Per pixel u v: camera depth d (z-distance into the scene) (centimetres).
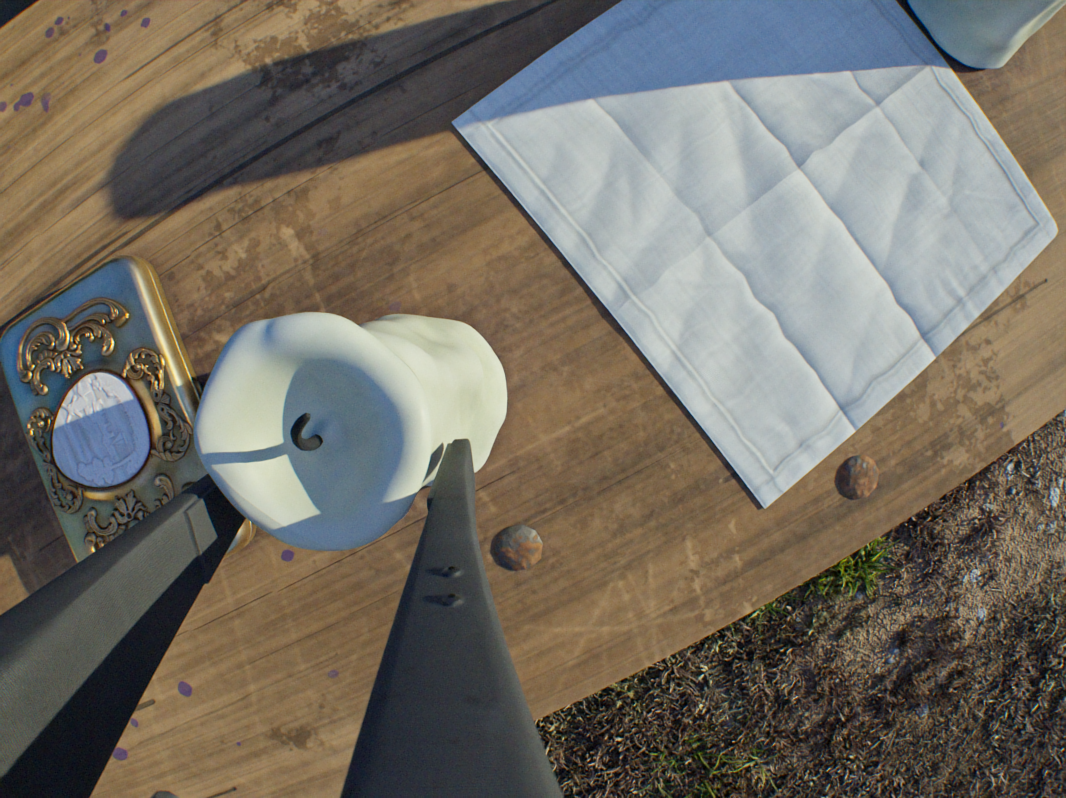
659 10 23.3
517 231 23.8
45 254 23.9
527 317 23.9
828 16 23.2
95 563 10.2
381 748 6.0
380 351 12.8
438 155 23.7
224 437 13.0
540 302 23.9
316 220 23.8
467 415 21.2
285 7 23.4
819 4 23.2
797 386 23.9
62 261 23.9
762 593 24.4
